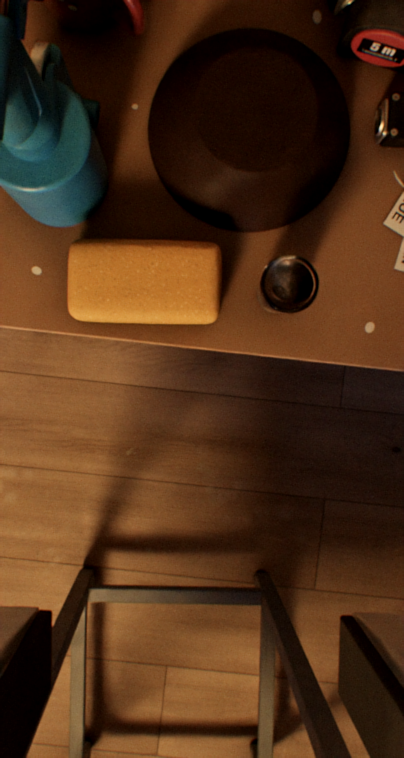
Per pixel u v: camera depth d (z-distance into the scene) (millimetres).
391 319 604
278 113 548
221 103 547
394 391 1369
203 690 1381
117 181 598
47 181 478
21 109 403
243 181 554
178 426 1366
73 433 1364
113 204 599
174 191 589
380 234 602
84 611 1239
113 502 1369
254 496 1372
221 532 1373
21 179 478
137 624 1376
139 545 1372
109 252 556
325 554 1376
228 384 1365
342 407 1369
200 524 1372
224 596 1241
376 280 603
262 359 1364
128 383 1363
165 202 599
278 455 1370
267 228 595
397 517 1376
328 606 1379
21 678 79
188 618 1377
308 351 604
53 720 1379
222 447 1368
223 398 1366
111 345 1360
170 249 557
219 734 1384
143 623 1376
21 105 401
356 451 1371
